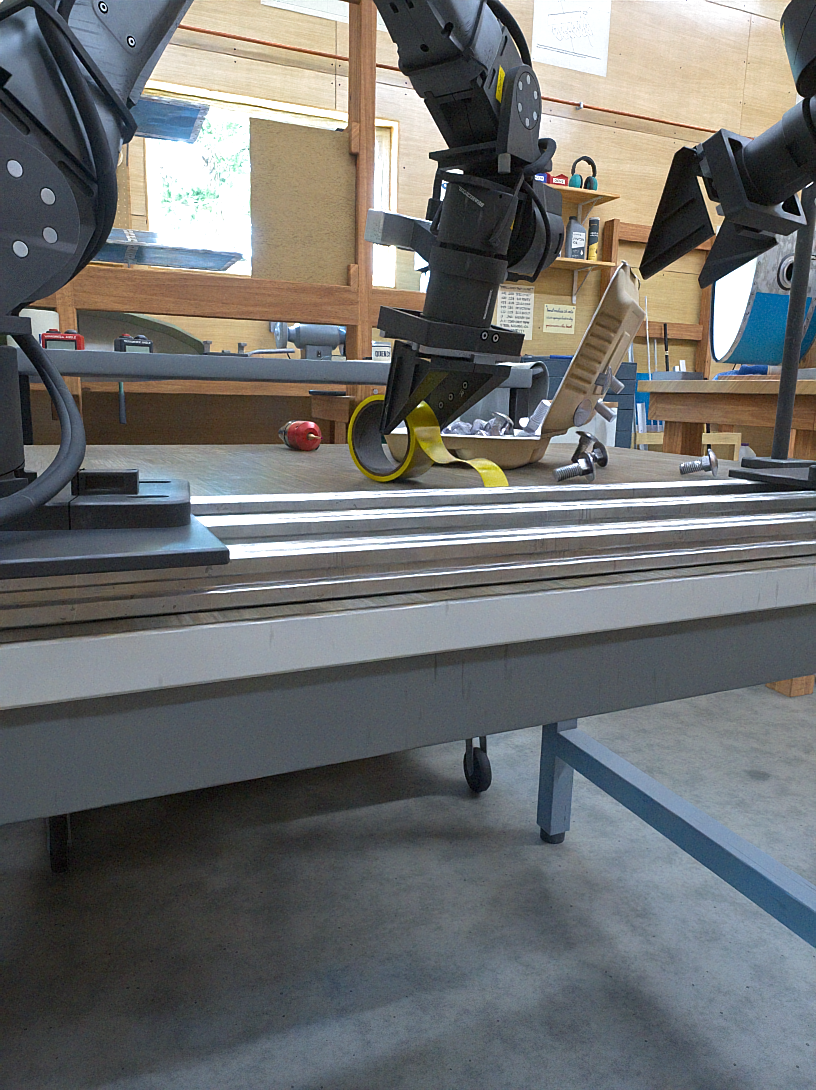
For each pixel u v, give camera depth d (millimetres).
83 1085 895
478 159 572
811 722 1966
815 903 908
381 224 619
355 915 1197
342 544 304
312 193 1720
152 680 258
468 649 321
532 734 1853
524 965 1102
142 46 319
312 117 3657
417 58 524
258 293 1698
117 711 265
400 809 1505
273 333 3684
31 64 279
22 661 240
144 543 261
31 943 1119
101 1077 906
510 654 331
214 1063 929
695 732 1889
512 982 1070
